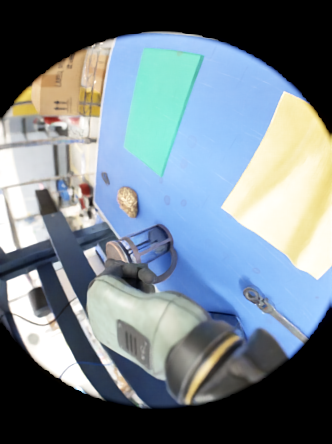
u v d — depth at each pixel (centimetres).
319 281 23.7
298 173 21.8
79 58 48.8
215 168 32.8
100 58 81.1
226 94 26.7
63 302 58.1
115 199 68.2
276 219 27.0
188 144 35.7
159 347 10.8
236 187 30.7
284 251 27.2
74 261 61.5
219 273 39.5
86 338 52.5
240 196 30.6
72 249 64.6
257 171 27.1
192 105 32.0
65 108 59.9
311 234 22.4
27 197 375.5
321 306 23.8
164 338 10.7
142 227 59.1
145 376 42.9
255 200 28.0
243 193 30.0
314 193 21.7
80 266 60.9
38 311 86.9
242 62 22.6
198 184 36.8
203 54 26.5
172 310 11.6
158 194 47.6
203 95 29.7
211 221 37.1
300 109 19.5
